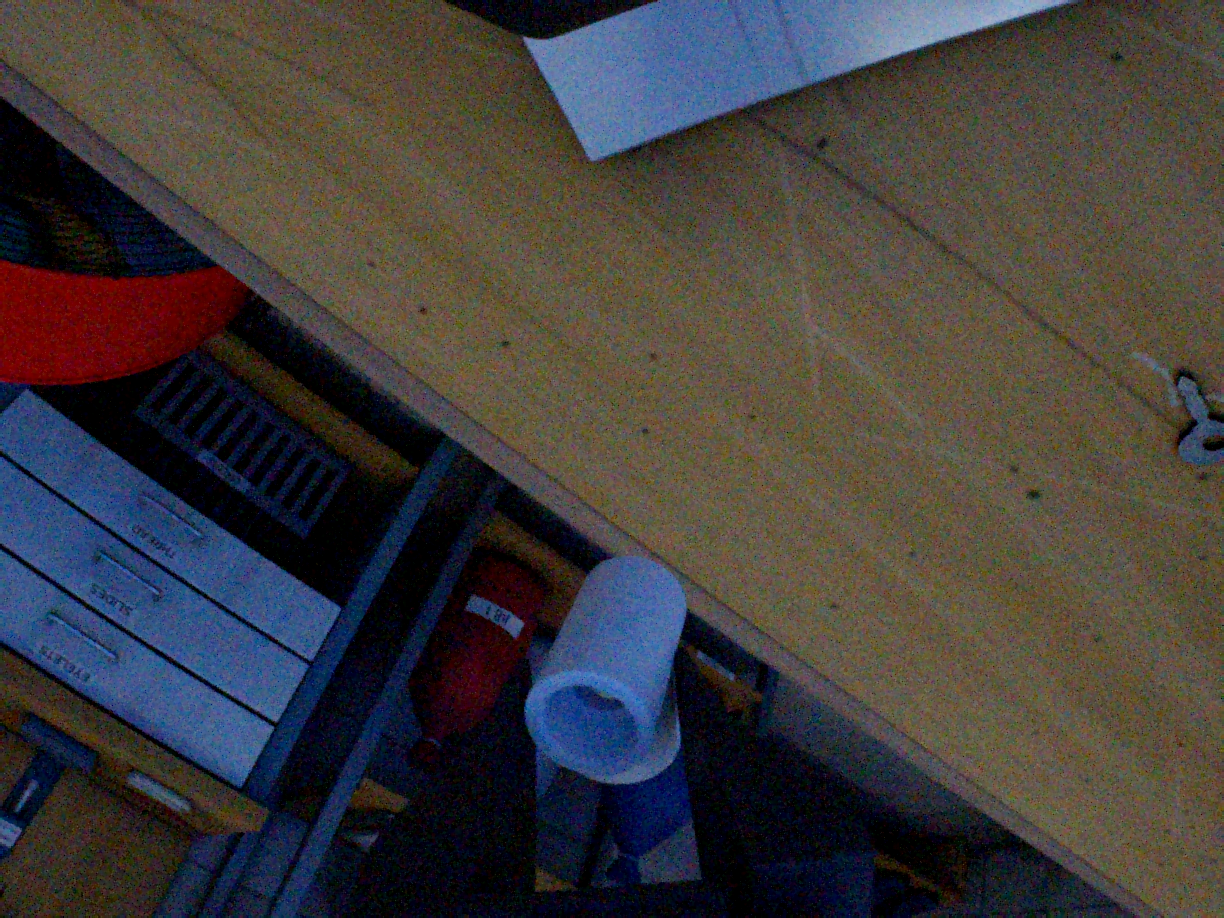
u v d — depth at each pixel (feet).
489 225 0.988
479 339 1.132
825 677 1.507
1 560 3.477
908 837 8.347
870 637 1.365
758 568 1.317
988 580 1.177
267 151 0.998
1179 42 0.616
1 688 3.491
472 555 5.745
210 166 1.043
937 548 1.160
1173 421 0.885
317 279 1.140
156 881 4.666
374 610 6.379
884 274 0.877
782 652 1.479
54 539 3.673
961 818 7.667
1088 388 0.893
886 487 1.105
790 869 0.392
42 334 2.247
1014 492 1.040
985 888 7.718
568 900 0.379
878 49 0.681
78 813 4.566
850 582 1.274
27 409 3.831
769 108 0.783
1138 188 0.717
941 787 7.283
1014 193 0.764
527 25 0.332
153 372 5.350
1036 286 0.827
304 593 4.376
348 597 4.611
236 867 4.932
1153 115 0.666
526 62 0.821
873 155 0.785
